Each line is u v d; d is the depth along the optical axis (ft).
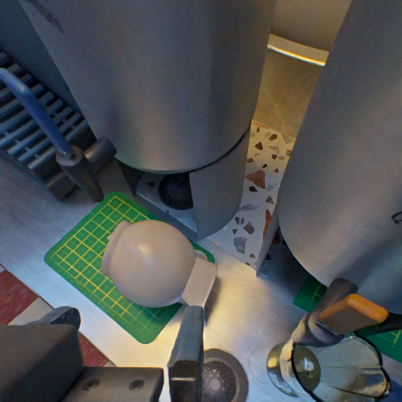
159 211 1.736
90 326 1.473
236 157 1.196
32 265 1.655
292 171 0.763
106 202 1.786
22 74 1.919
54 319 0.451
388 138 0.459
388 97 0.449
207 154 1.038
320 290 1.429
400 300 0.704
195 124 0.908
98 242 1.669
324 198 0.625
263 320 1.400
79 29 0.749
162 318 1.442
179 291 1.191
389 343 1.305
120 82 0.797
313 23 1.579
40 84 1.823
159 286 1.114
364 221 0.564
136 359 1.381
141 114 0.863
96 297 1.525
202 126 0.925
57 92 1.790
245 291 1.471
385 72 0.451
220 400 1.207
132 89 0.803
